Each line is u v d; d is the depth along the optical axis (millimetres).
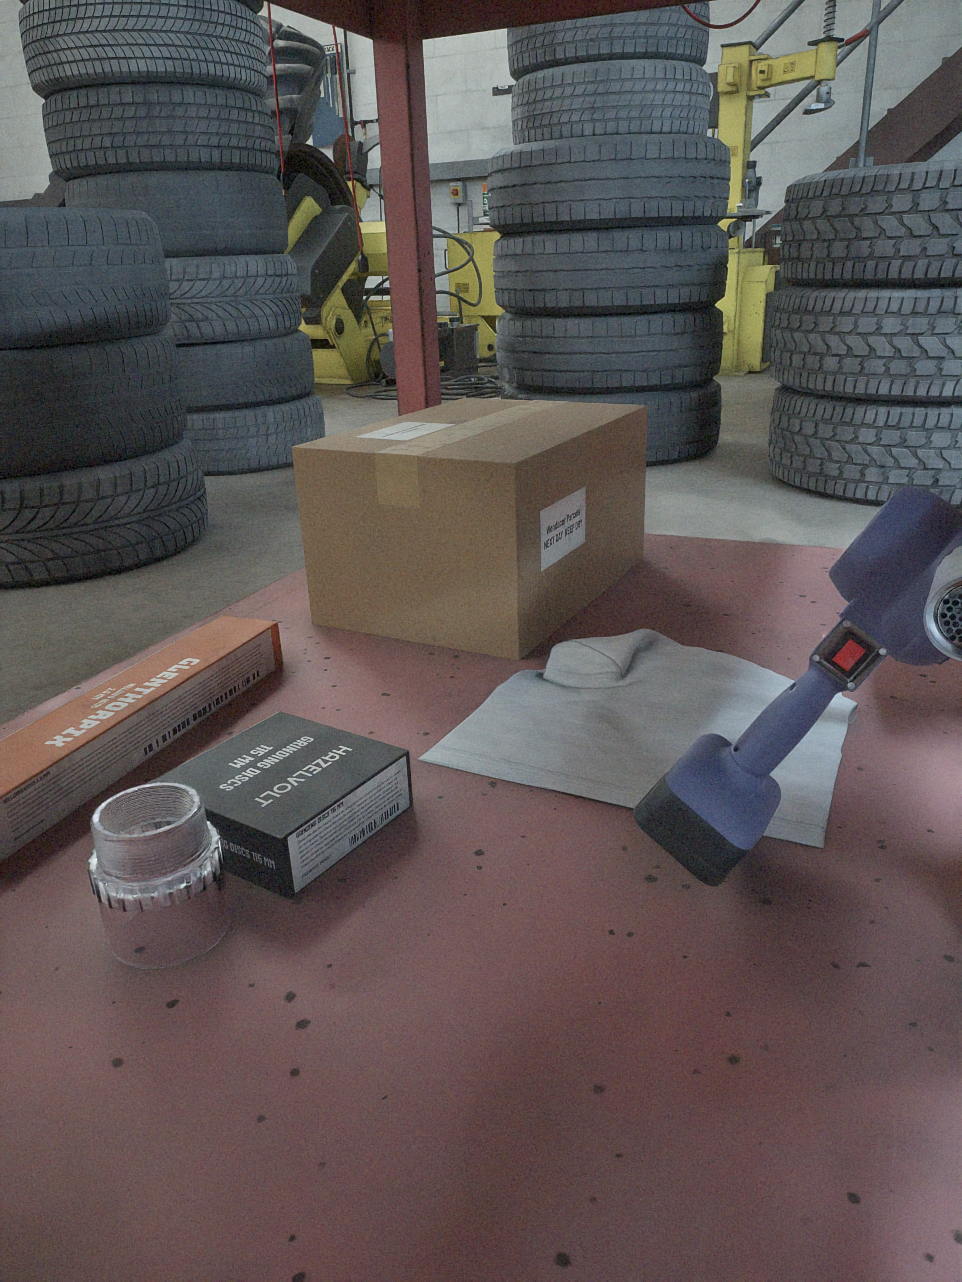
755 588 1069
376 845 626
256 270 2556
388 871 599
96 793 696
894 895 559
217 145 2410
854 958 511
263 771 632
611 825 638
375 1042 468
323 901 573
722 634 946
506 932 541
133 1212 388
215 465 2688
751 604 1022
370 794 625
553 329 2506
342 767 634
